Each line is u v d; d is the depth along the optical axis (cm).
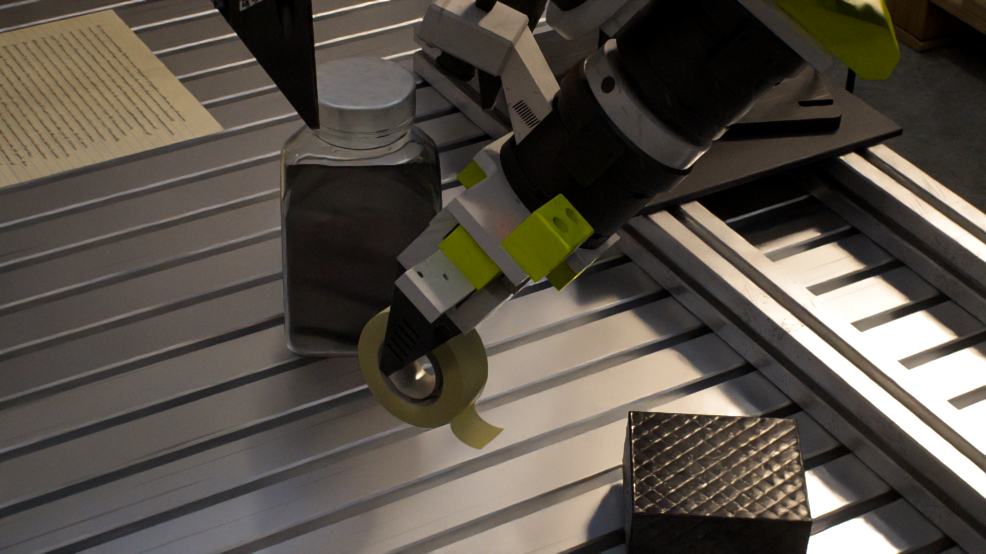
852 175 124.5
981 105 307.0
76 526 99.5
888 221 123.7
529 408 109.0
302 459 104.6
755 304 111.2
